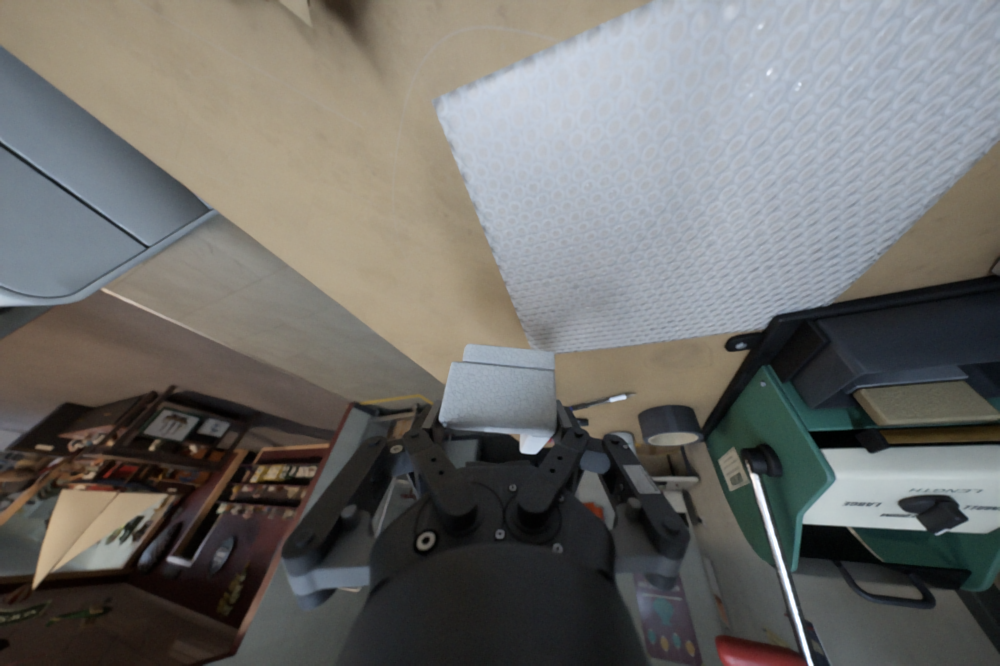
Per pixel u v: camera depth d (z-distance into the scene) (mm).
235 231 1184
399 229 202
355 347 1960
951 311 202
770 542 303
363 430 2974
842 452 238
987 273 201
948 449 215
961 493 218
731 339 282
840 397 256
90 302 1700
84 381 2948
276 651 1984
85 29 125
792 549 309
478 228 197
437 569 52
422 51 124
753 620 1298
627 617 56
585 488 2830
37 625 3328
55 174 343
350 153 161
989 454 206
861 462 230
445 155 158
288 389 2756
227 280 1451
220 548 4424
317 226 204
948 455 213
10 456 8618
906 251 191
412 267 232
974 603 351
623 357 331
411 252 219
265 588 2001
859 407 251
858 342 213
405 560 75
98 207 377
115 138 392
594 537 84
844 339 218
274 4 115
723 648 299
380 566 74
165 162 172
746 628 1418
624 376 371
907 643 520
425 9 113
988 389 222
